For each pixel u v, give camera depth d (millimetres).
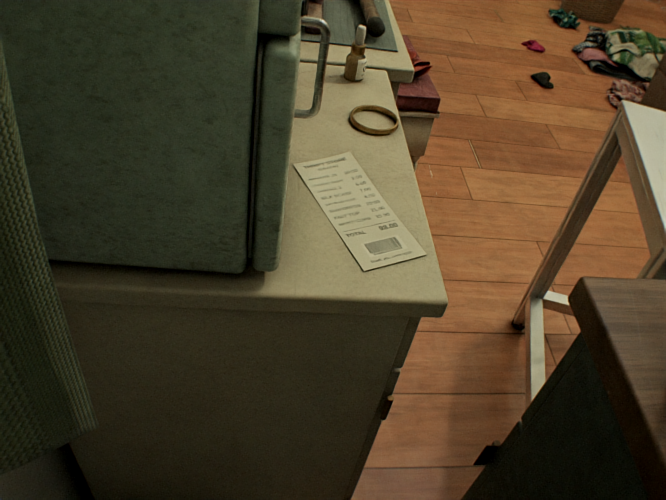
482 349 1524
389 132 791
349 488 938
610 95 2732
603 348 446
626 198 2144
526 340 1417
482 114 2446
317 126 786
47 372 280
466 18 3269
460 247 1806
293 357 646
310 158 729
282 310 575
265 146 459
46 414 299
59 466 796
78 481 892
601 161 1196
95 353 622
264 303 566
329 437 782
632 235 1979
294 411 728
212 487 880
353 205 673
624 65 3054
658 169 952
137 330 598
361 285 584
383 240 635
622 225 2014
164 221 507
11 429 287
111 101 422
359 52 862
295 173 703
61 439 321
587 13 3558
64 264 551
